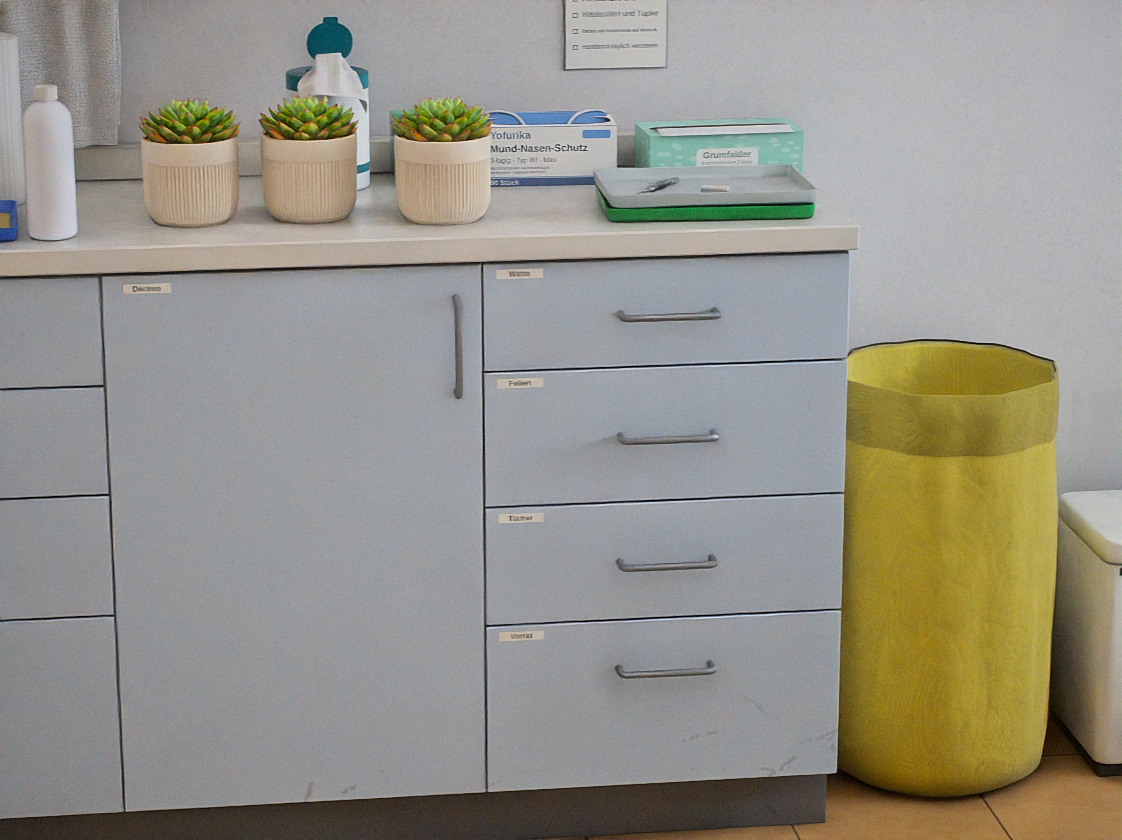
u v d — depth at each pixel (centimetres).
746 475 396.4
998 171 438.5
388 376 385.8
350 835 410.4
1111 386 450.4
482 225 387.6
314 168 385.4
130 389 381.6
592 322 387.6
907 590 418.3
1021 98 435.9
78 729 393.5
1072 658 444.5
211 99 419.7
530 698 401.1
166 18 415.7
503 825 413.1
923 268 441.1
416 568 393.7
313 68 407.0
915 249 440.1
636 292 387.3
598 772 405.4
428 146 383.3
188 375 382.2
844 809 424.4
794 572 401.2
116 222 389.8
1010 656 421.6
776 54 429.0
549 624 398.6
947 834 415.8
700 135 413.9
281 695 396.0
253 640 393.4
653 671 399.0
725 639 402.6
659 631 400.9
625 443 389.4
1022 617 421.4
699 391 392.2
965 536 414.8
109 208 398.8
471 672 398.8
